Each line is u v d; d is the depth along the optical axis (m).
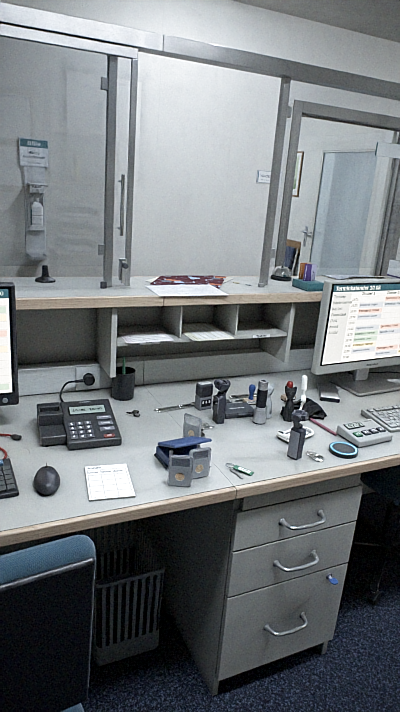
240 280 2.016
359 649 1.759
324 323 1.841
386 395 1.975
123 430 1.538
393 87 1.896
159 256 3.642
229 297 1.746
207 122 3.491
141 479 1.295
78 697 0.833
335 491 1.475
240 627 1.483
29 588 0.695
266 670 1.656
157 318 1.890
